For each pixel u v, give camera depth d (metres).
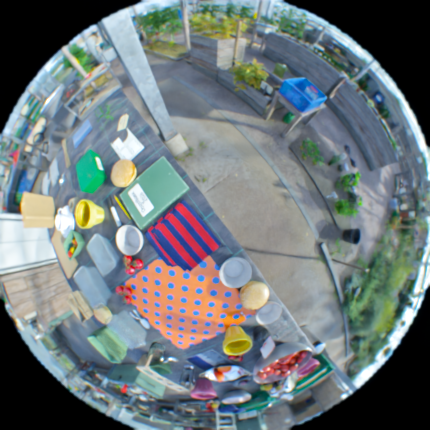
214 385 0.418
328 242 1.224
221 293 0.444
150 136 0.464
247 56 1.340
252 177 1.250
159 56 1.342
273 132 1.268
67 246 0.414
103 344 0.298
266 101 1.022
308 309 1.200
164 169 0.444
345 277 1.204
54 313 0.526
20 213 0.885
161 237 0.443
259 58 1.340
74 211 0.394
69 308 0.797
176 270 0.447
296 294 1.209
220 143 1.261
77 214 0.365
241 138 1.264
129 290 0.418
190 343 0.434
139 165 0.461
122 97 0.474
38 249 0.741
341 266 1.217
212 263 0.448
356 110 0.851
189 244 0.440
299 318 1.196
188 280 0.446
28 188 0.993
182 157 1.250
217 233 0.453
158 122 0.766
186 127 1.267
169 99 1.283
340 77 0.652
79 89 0.664
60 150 0.466
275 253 1.224
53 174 0.457
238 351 0.354
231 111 1.276
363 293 0.997
